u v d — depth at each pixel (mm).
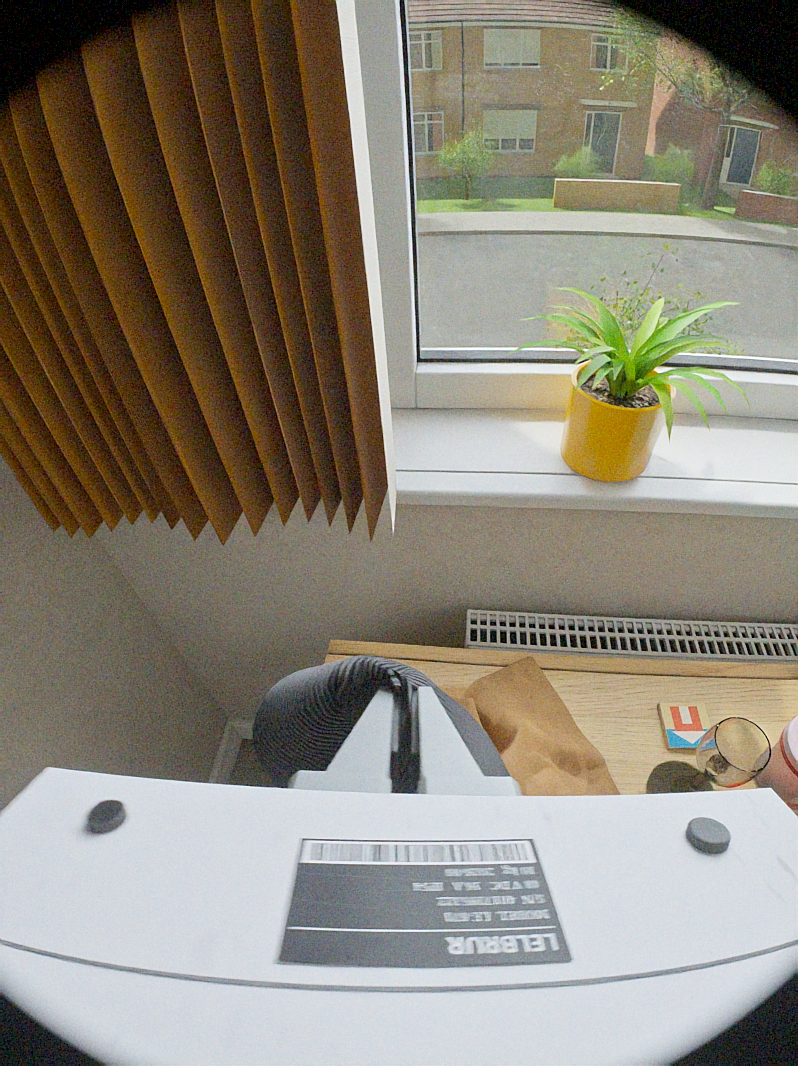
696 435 623
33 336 402
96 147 296
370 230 348
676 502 553
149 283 374
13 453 497
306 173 322
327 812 74
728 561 665
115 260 335
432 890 60
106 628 828
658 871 61
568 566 713
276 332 412
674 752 562
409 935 54
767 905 54
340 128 306
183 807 74
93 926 53
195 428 462
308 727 163
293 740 170
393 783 123
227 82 285
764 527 612
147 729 951
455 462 619
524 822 72
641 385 498
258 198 310
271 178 321
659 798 75
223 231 357
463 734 182
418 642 915
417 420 684
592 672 649
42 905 54
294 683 175
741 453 595
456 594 794
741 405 630
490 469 606
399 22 400
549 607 790
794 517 543
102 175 307
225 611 916
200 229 330
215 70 271
